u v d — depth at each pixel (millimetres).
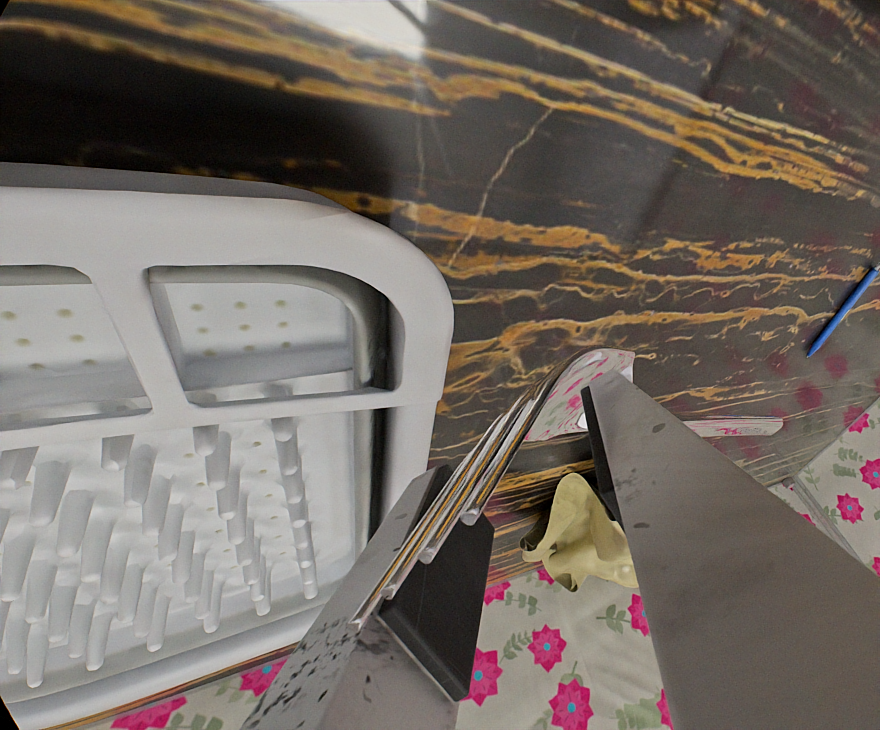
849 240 444
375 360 223
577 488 562
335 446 270
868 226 441
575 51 213
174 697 482
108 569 232
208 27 155
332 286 171
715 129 281
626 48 223
